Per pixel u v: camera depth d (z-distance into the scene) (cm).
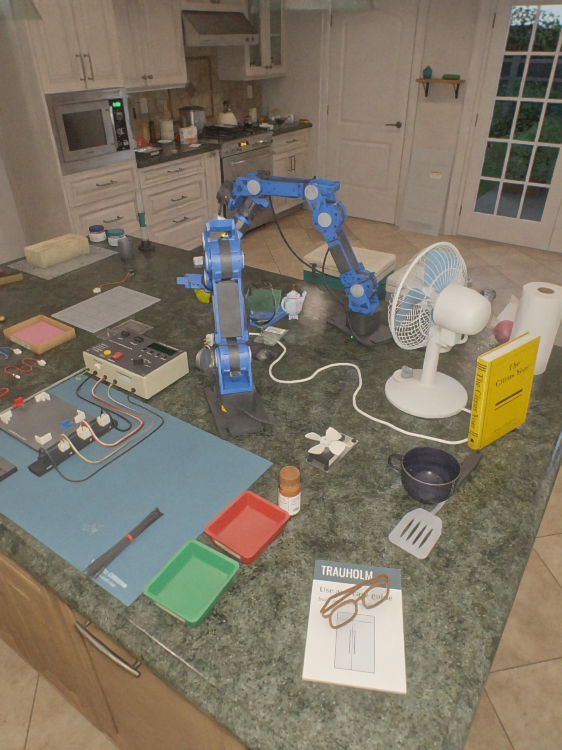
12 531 101.2
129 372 135.1
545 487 112.0
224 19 447.2
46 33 308.9
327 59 516.8
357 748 70.3
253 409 129.5
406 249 494.7
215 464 116.2
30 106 327.8
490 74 447.6
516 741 151.5
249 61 495.2
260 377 146.0
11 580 125.3
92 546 97.7
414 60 473.7
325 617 81.9
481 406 113.3
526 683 165.0
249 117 554.6
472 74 453.0
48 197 360.6
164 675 80.3
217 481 111.8
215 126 486.4
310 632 83.2
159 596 89.0
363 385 142.4
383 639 82.2
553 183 458.3
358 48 497.3
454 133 484.2
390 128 514.4
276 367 150.3
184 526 101.6
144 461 117.1
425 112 489.9
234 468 115.1
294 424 128.4
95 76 343.5
